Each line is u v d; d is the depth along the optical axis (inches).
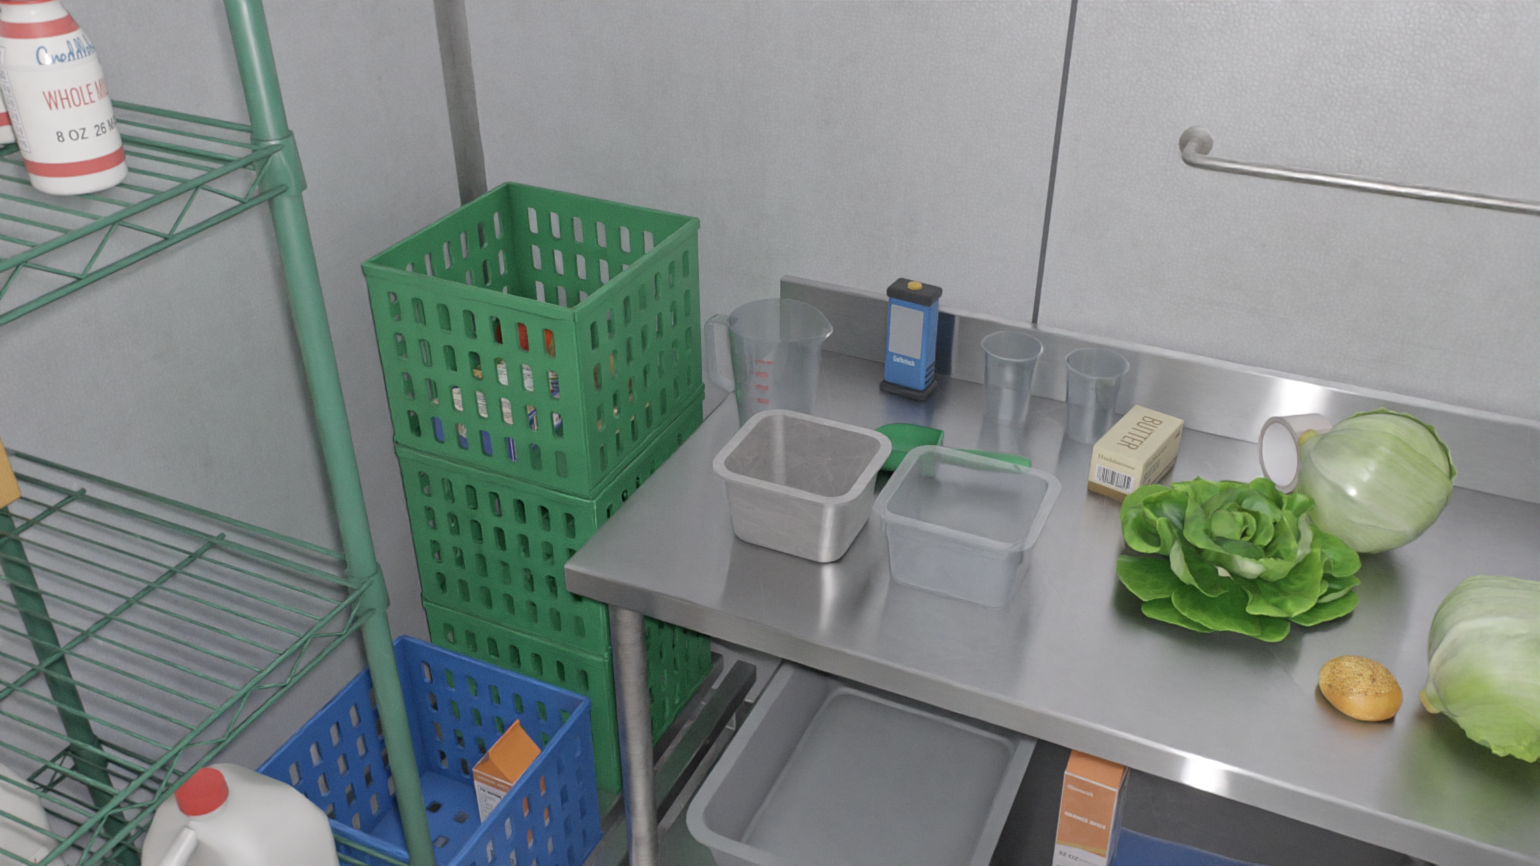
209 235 63.60
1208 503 56.21
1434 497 55.36
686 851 72.66
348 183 71.57
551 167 78.27
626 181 76.47
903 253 71.09
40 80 32.22
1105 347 67.39
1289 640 53.84
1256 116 60.04
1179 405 67.24
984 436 67.08
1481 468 62.34
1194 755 48.46
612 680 75.89
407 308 67.30
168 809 47.83
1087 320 68.45
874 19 65.38
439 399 69.61
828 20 66.42
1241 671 52.26
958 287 70.69
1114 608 55.52
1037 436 67.09
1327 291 62.55
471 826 77.88
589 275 77.27
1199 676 52.00
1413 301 61.13
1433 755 48.51
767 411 61.52
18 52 31.96
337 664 80.24
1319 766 48.01
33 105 32.50
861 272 72.78
